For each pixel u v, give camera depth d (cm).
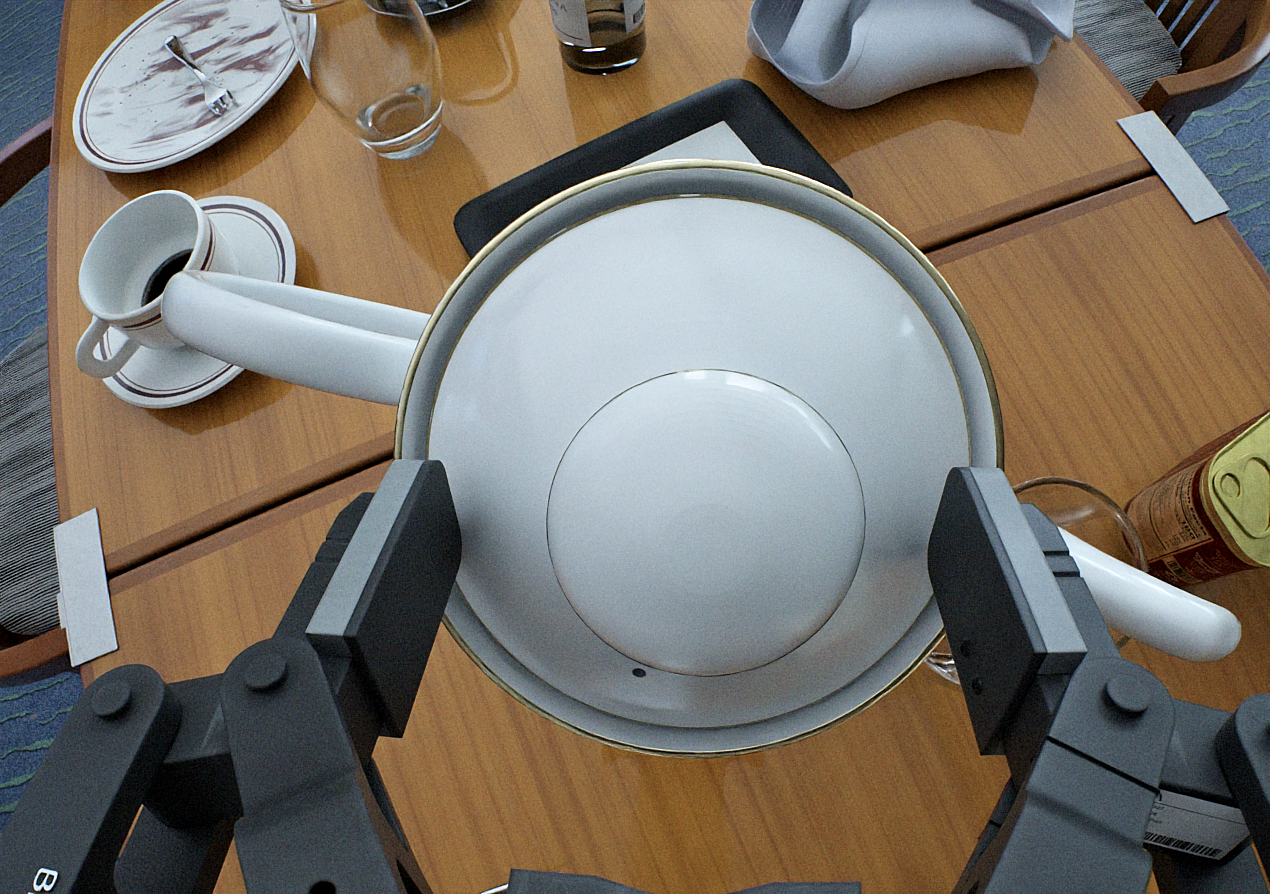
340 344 12.7
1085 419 37.1
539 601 11.7
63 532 38.6
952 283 40.0
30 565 66.0
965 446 11.9
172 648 36.4
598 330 10.8
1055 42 45.5
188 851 7.8
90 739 6.9
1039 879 5.1
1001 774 32.2
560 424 10.8
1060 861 5.2
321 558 9.9
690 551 8.2
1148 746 6.5
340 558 9.9
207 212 43.0
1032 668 7.8
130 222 38.1
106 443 40.4
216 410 40.5
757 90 43.3
